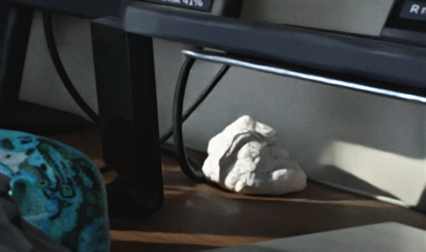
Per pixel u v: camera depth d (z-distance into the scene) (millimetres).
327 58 356
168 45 832
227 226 530
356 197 675
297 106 758
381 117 716
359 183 729
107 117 545
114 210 511
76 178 379
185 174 620
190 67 598
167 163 698
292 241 496
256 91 781
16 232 176
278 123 769
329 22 740
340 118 737
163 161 704
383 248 511
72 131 773
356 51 347
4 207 178
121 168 537
